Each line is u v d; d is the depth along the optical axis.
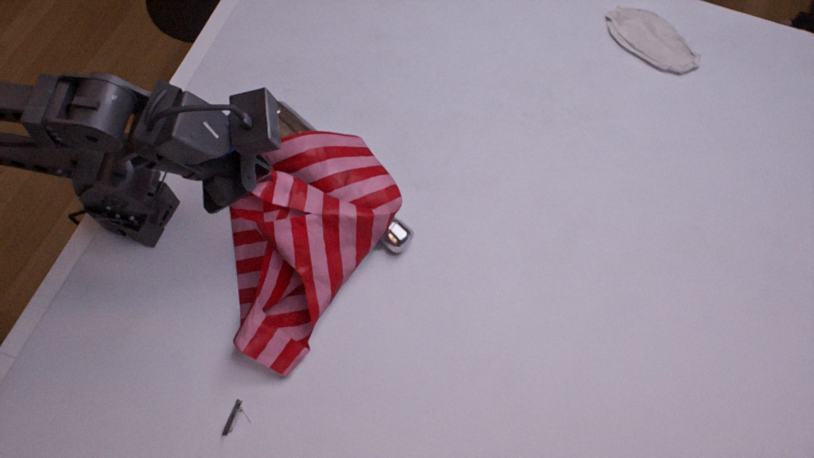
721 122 1.059
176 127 0.644
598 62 1.099
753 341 0.916
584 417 0.866
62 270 0.924
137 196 0.791
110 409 0.849
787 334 0.922
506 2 1.143
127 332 0.889
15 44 2.162
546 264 0.951
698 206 0.997
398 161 1.010
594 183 1.007
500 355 0.895
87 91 0.654
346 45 1.094
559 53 1.103
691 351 0.907
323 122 1.033
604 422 0.865
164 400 0.856
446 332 0.905
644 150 1.033
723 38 1.128
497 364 0.890
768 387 0.891
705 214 0.992
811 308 0.939
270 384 0.868
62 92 0.666
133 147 0.692
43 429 0.837
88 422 0.842
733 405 0.880
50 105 0.659
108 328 0.891
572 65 1.094
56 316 0.895
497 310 0.920
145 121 0.665
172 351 0.881
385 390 0.871
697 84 1.088
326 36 1.100
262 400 0.860
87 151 0.787
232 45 1.086
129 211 0.833
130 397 0.856
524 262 0.951
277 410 0.855
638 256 0.961
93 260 0.928
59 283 0.916
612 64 1.098
